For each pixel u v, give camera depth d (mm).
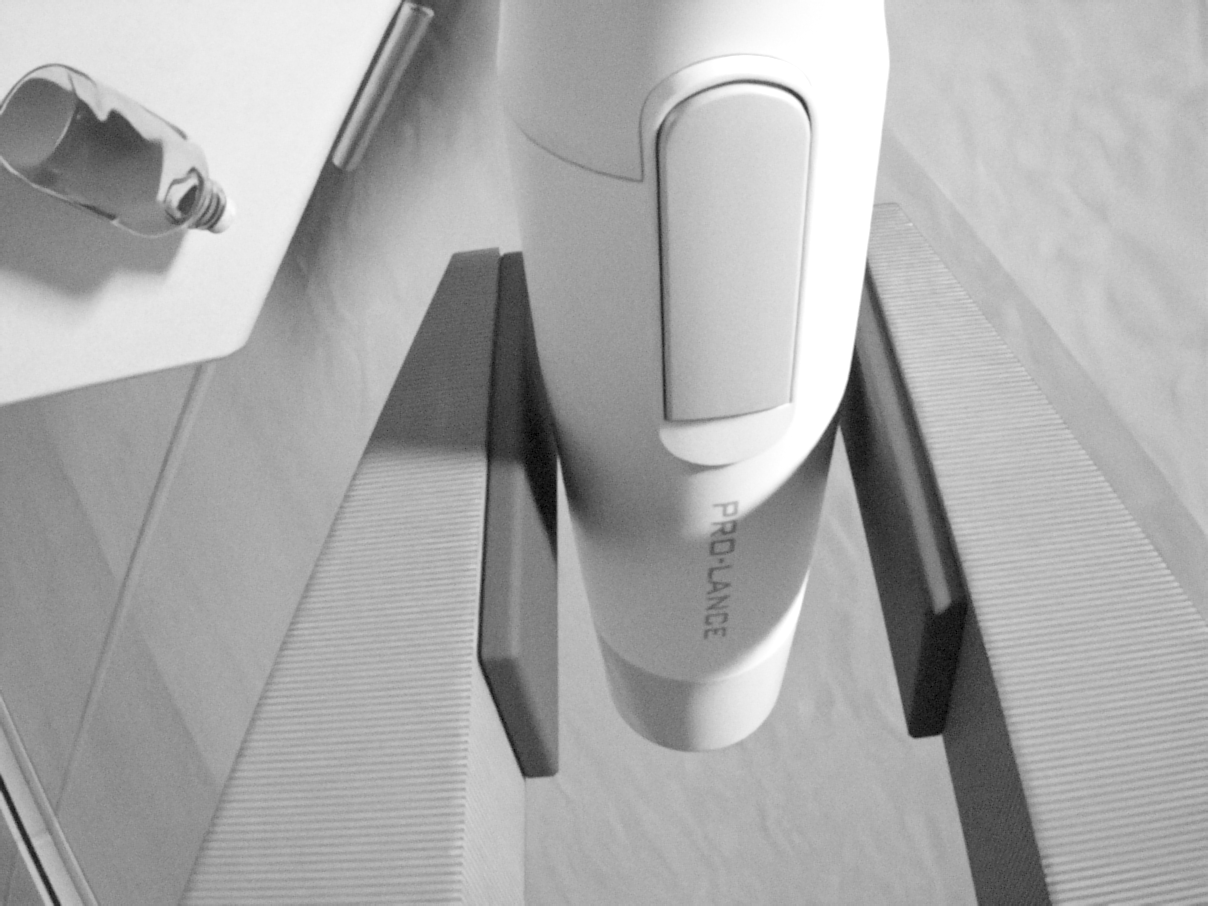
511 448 63
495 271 74
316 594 57
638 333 54
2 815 1280
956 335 65
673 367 54
